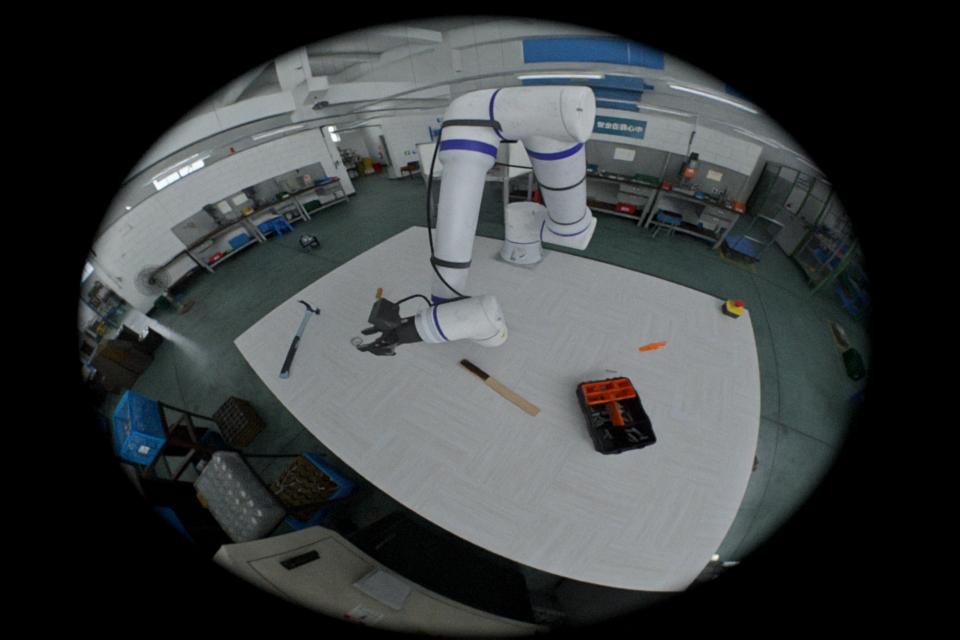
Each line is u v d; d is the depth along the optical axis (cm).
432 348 72.2
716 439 43.3
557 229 71.3
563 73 152.0
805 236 197.8
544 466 46.3
